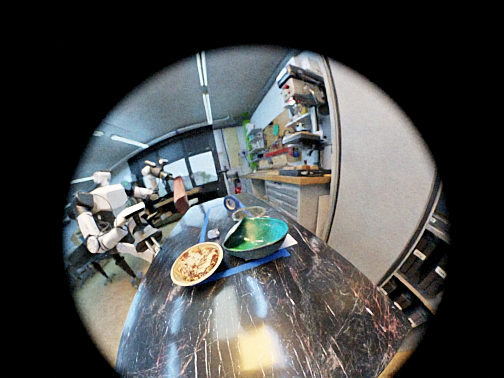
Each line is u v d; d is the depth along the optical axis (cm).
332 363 9.8
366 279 21.3
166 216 324.0
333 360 10.2
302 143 67.0
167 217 320.9
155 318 19.8
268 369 11.7
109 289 95.3
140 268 143.5
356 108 21.7
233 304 24.2
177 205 76.4
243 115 218.6
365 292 18.7
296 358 12.5
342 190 59.5
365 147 31.7
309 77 29.5
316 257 32.5
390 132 15.4
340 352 10.9
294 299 23.1
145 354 10.7
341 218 68.2
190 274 28.3
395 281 38.5
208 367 11.9
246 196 117.9
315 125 59.4
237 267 34.5
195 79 57.1
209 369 11.6
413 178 15.7
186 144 255.9
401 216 26.9
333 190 66.5
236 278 30.9
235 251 32.1
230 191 356.2
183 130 206.7
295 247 38.2
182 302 24.9
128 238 48.2
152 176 59.9
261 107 154.8
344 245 71.3
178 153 262.5
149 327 17.1
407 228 24.7
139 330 15.5
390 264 36.1
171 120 144.5
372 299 16.5
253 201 95.6
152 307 22.6
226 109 180.6
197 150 279.1
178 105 105.2
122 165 184.0
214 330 18.8
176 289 28.8
